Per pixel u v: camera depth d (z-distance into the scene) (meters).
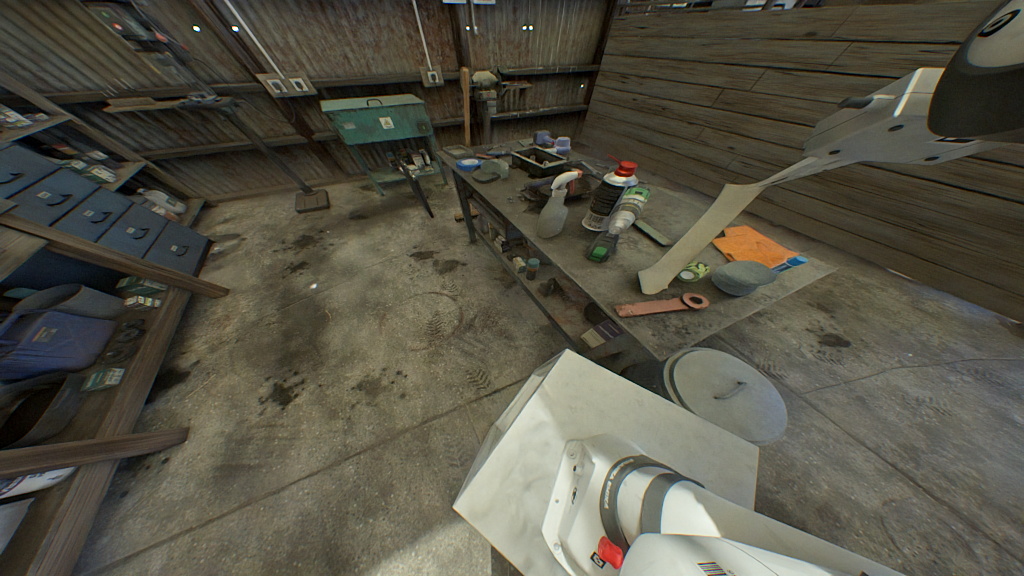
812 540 0.158
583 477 0.327
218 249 1.843
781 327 1.351
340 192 2.485
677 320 0.508
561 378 0.466
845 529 0.806
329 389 1.124
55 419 0.833
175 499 0.862
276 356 1.238
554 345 1.278
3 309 1.083
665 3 1.918
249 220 2.123
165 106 1.590
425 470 0.917
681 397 0.702
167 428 1.015
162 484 0.890
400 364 1.207
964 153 0.182
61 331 0.974
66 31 1.376
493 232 1.493
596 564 0.260
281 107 1.927
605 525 0.259
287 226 2.057
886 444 0.971
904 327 1.350
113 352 1.017
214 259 1.763
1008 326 1.350
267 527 0.813
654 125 2.448
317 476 0.905
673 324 0.501
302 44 1.756
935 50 1.166
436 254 1.797
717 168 2.168
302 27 1.690
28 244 0.877
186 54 1.468
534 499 0.346
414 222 2.095
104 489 0.793
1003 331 1.330
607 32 2.401
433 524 0.817
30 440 0.786
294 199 2.384
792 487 0.880
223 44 1.623
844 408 1.063
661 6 2.476
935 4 1.118
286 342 1.294
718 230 0.367
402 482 0.893
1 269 0.795
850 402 1.080
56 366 0.926
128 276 1.334
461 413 1.053
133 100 1.533
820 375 1.164
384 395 1.105
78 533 0.714
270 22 1.626
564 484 0.351
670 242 0.677
